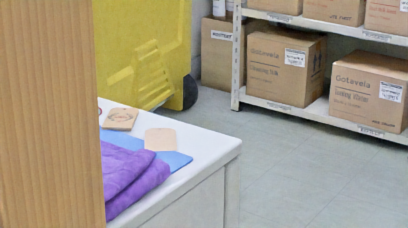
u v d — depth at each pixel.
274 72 3.000
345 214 2.357
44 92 0.476
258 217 2.340
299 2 2.826
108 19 2.405
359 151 2.804
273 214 2.358
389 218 2.332
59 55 0.480
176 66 2.921
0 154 0.455
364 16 2.736
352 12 2.688
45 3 0.457
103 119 1.145
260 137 2.923
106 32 2.411
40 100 0.475
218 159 1.025
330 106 2.898
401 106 2.698
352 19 2.698
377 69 2.760
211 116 3.124
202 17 3.333
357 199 2.450
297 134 2.952
